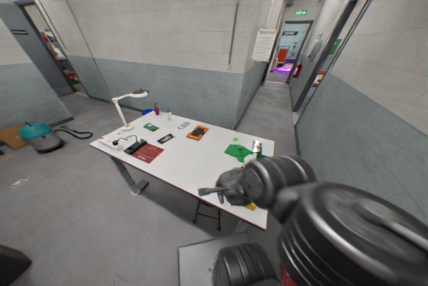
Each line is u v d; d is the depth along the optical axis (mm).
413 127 710
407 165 680
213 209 1431
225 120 2347
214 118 2429
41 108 2459
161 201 1490
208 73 1988
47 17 2816
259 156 917
